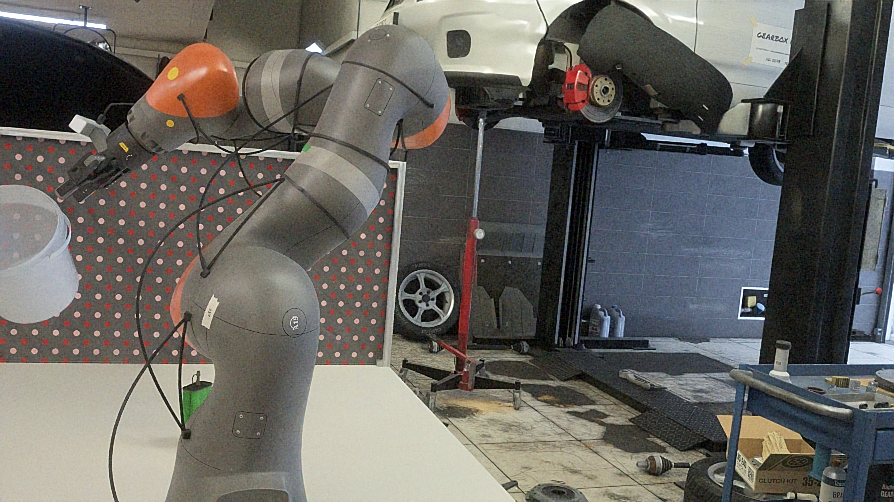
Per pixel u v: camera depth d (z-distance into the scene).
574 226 6.380
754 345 7.385
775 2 4.089
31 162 2.031
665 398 4.966
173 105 1.329
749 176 7.486
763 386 2.045
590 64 3.830
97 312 2.127
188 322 1.044
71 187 1.356
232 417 1.020
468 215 6.604
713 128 3.955
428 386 5.017
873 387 2.135
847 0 3.593
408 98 1.164
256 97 1.265
